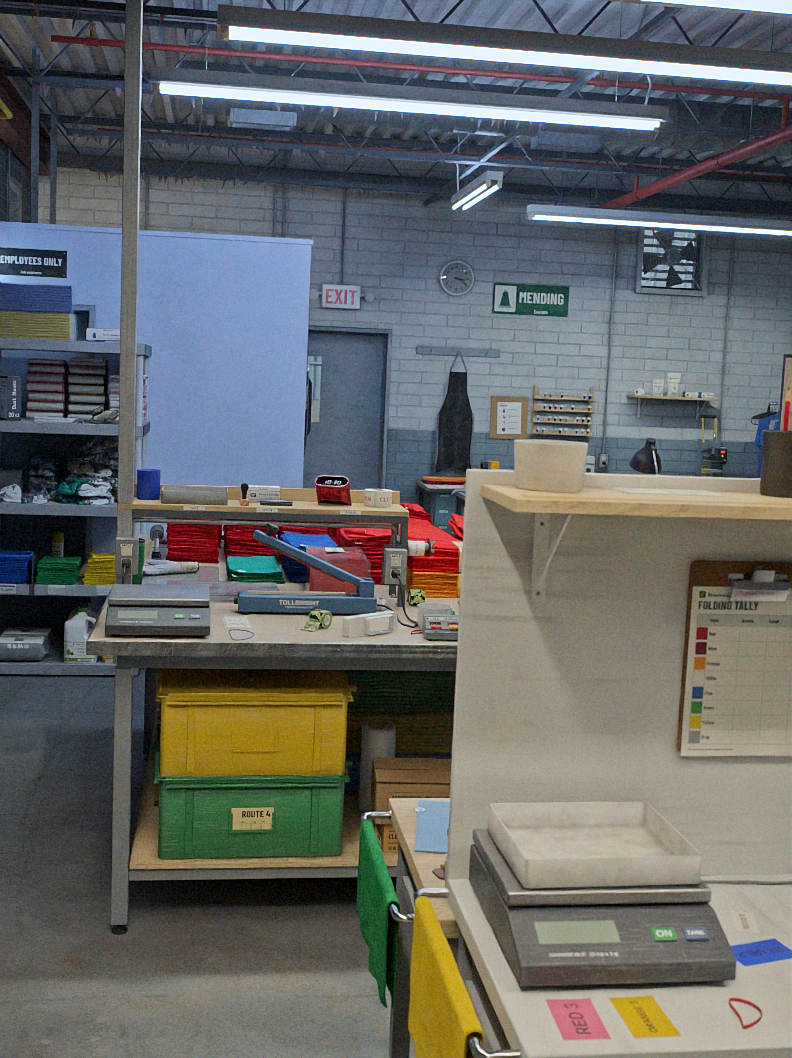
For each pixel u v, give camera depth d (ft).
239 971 11.585
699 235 37.104
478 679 6.431
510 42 15.612
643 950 5.473
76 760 17.512
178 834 12.282
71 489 21.929
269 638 12.014
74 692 21.109
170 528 16.369
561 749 6.543
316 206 34.948
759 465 36.412
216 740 12.224
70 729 18.975
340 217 35.079
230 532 16.430
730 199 36.261
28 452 23.972
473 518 6.321
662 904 5.754
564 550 6.410
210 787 12.214
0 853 14.103
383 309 35.571
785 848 6.798
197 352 23.877
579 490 6.070
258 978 11.467
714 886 6.609
